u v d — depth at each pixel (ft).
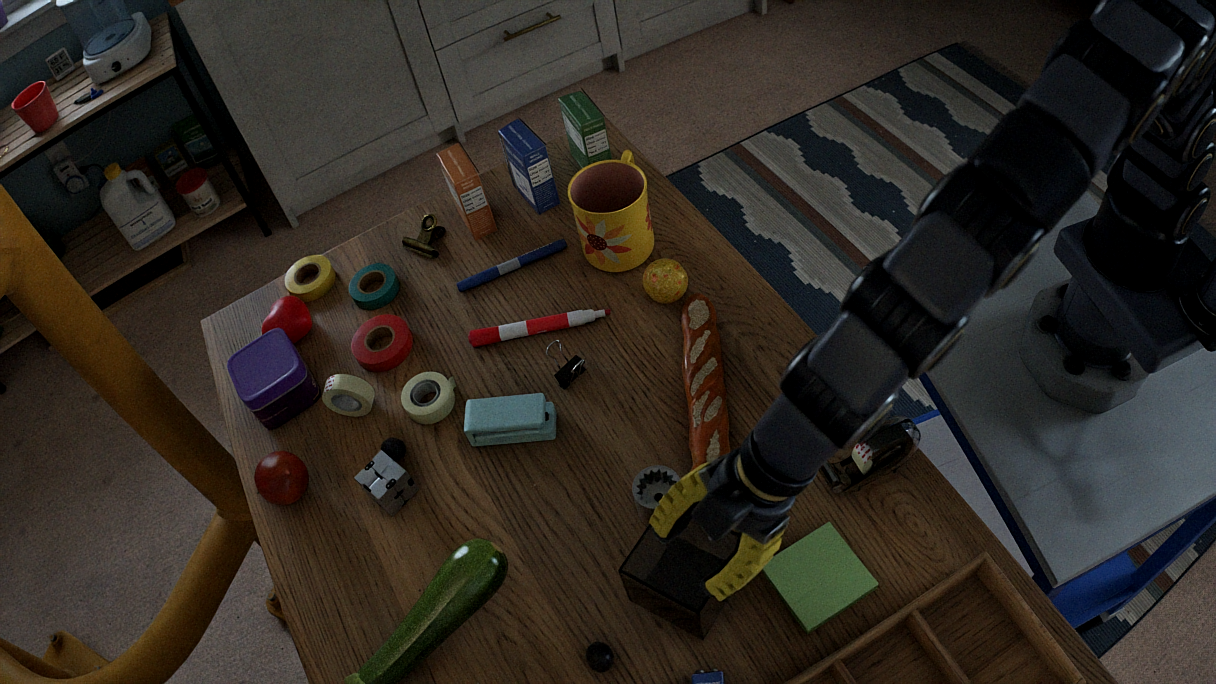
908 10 8.231
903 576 2.308
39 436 6.267
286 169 6.810
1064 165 1.160
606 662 2.217
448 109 7.285
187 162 7.355
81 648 4.899
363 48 6.452
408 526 2.622
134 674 3.548
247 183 7.232
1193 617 4.187
